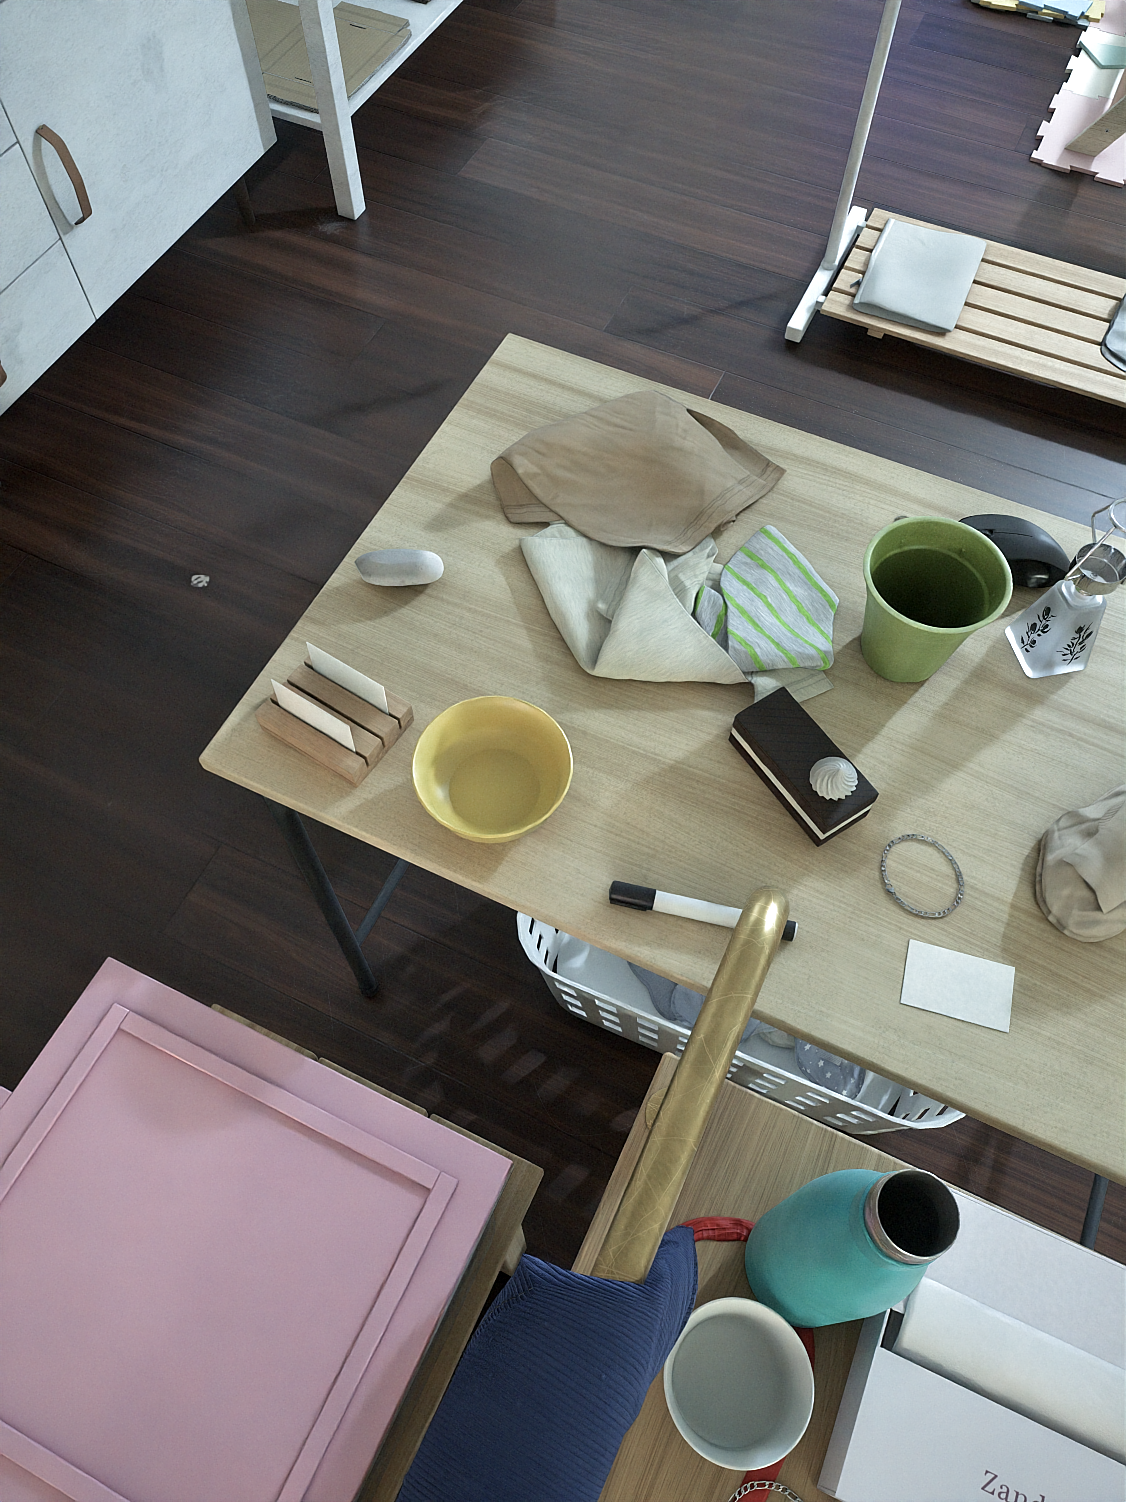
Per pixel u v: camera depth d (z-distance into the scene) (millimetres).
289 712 922
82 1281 792
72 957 1587
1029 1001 829
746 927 376
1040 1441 615
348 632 991
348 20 2448
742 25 2790
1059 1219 1424
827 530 1052
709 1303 636
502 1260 1033
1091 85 2653
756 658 956
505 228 2393
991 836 896
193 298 2276
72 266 1897
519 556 1034
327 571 1931
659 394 1104
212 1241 805
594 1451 298
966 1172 1451
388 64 2383
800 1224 567
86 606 1891
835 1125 1458
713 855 886
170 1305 784
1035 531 1002
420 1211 816
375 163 2502
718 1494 644
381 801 908
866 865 883
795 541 1045
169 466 2049
